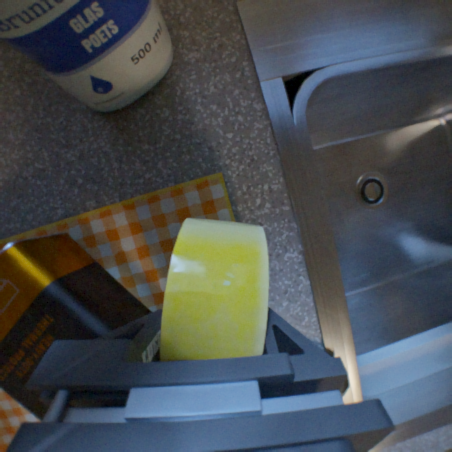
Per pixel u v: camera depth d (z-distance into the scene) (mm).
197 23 178
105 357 69
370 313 423
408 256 504
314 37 178
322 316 205
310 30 177
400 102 298
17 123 182
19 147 185
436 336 263
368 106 284
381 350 273
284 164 189
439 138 476
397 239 499
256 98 186
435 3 176
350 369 212
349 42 179
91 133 185
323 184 481
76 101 182
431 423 224
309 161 190
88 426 52
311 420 52
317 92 203
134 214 193
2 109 181
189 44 180
